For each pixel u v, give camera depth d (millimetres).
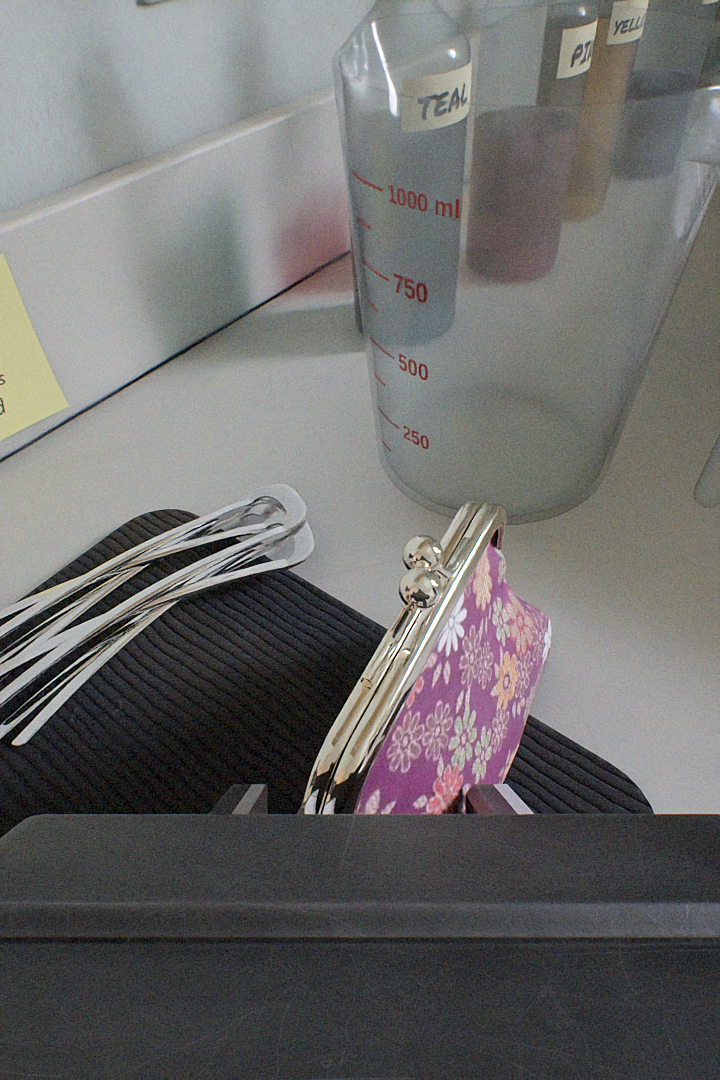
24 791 200
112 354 334
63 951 61
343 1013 53
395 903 65
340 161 400
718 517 266
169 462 306
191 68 321
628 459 292
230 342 374
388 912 64
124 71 297
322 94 374
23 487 299
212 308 371
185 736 210
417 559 118
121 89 300
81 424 329
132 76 301
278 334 377
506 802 131
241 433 318
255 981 57
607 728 208
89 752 208
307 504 283
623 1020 52
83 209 291
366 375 345
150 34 299
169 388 346
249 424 322
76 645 217
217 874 70
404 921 64
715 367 335
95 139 300
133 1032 51
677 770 198
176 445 314
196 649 232
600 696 216
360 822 84
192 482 296
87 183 297
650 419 310
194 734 210
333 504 282
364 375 346
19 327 290
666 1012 53
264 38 345
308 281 419
